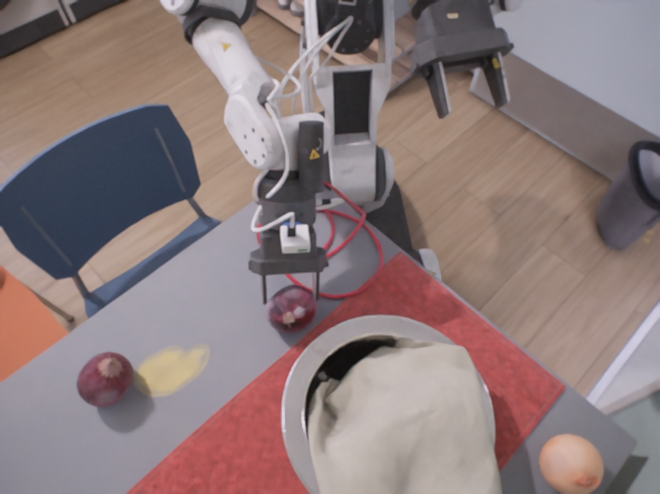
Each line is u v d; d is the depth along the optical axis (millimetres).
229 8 732
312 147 656
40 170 922
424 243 1784
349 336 730
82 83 2222
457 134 2061
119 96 2179
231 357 795
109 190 1051
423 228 1817
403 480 637
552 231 1811
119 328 821
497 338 807
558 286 1694
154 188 1122
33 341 1106
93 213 1053
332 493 610
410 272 871
